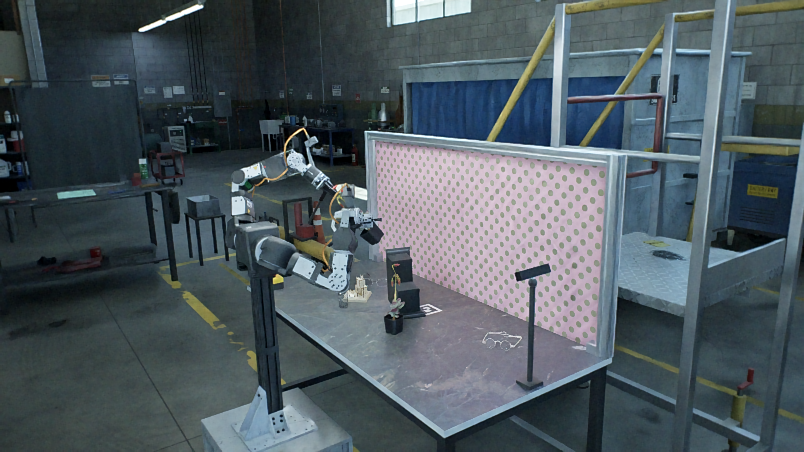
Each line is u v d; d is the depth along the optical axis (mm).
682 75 3954
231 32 16237
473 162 2385
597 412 1989
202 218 5673
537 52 2129
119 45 14702
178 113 15815
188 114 15809
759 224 5440
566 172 1998
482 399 1716
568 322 2095
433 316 2341
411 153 2736
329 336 2177
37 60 8981
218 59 16166
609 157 1801
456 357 1984
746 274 2021
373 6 11578
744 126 6083
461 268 2558
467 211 2465
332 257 1805
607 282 1880
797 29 5721
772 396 2294
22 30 8849
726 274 1934
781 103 5934
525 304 2263
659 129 2479
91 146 8048
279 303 2524
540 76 4227
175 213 5362
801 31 5694
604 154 1815
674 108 3971
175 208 5350
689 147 4171
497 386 1788
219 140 16108
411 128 5729
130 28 14724
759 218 5431
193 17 15595
